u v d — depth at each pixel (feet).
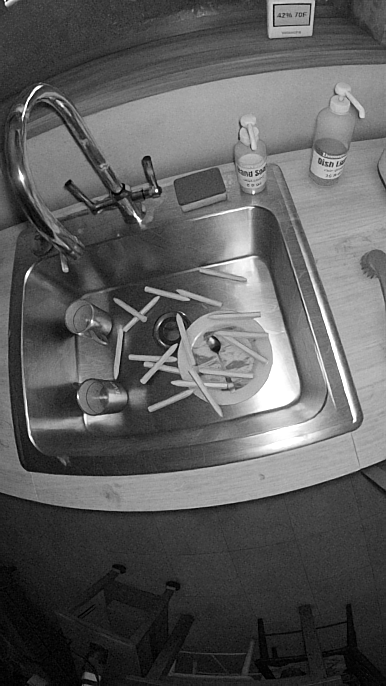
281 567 2.840
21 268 1.751
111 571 2.429
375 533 3.000
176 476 1.229
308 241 1.766
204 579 2.727
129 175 1.984
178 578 2.711
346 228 1.795
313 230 1.797
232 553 2.985
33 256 1.788
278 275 2.118
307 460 1.253
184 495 1.183
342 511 3.236
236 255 2.376
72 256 0.981
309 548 2.984
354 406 1.346
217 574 2.786
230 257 2.381
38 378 1.565
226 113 1.736
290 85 1.642
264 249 2.283
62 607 0.924
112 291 2.331
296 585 2.643
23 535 2.659
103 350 2.119
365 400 1.366
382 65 1.590
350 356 1.470
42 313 1.818
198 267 2.388
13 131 0.672
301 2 1.247
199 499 1.175
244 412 1.915
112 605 1.700
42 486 1.138
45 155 1.580
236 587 2.654
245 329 2.123
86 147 1.276
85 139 1.235
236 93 1.618
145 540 3.038
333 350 1.481
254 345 2.084
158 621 1.733
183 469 1.237
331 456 1.254
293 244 1.752
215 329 2.152
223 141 1.942
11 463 1.175
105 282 2.248
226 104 1.674
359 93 1.783
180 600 2.448
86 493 1.154
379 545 2.883
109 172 1.481
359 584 2.528
